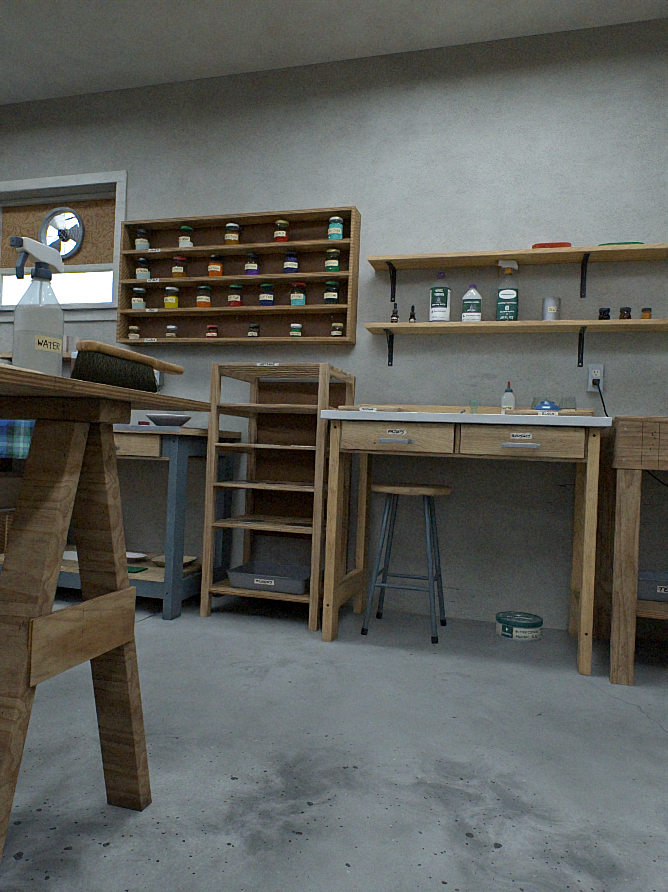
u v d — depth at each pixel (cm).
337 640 251.5
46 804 130.8
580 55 283.4
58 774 142.7
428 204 300.8
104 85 344.9
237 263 326.4
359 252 309.5
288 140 320.6
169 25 293.0
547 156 286.5
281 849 119.4
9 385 87.4
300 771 148.4
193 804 133.0
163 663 217.1
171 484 270.7
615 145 278.8
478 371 293.1
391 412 239.3
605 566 269.5
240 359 325.7
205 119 333.5
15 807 129.3
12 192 367.4
